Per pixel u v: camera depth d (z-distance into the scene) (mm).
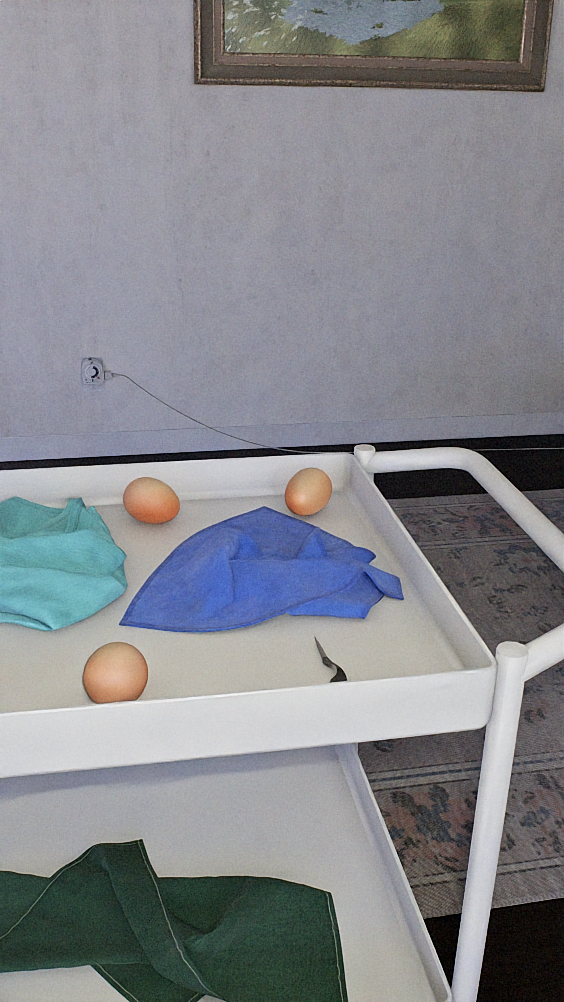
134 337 3190
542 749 1893
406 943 891
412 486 3123
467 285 3327
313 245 3176
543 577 2554
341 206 3142
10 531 915
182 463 993
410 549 833
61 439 3269
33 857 983
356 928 907
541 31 2973
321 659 733
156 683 700
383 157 3103
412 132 3087
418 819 1708
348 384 3393
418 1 2893
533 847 1646
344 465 1027
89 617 784
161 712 617
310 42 2888
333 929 904
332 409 3420
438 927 1491
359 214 3163
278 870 974
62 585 780
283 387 3354
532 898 1541
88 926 899
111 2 2780
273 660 731
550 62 3075
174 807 1057
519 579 2542
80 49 2816
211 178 3033
